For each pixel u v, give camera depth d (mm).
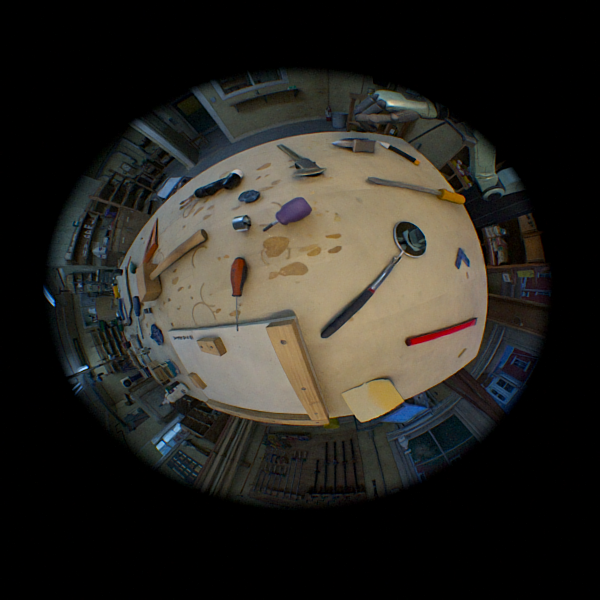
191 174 1201
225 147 1070
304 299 197
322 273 191
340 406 203
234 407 223
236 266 182
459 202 104
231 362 208
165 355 288
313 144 165
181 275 233
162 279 250
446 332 146
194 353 225
